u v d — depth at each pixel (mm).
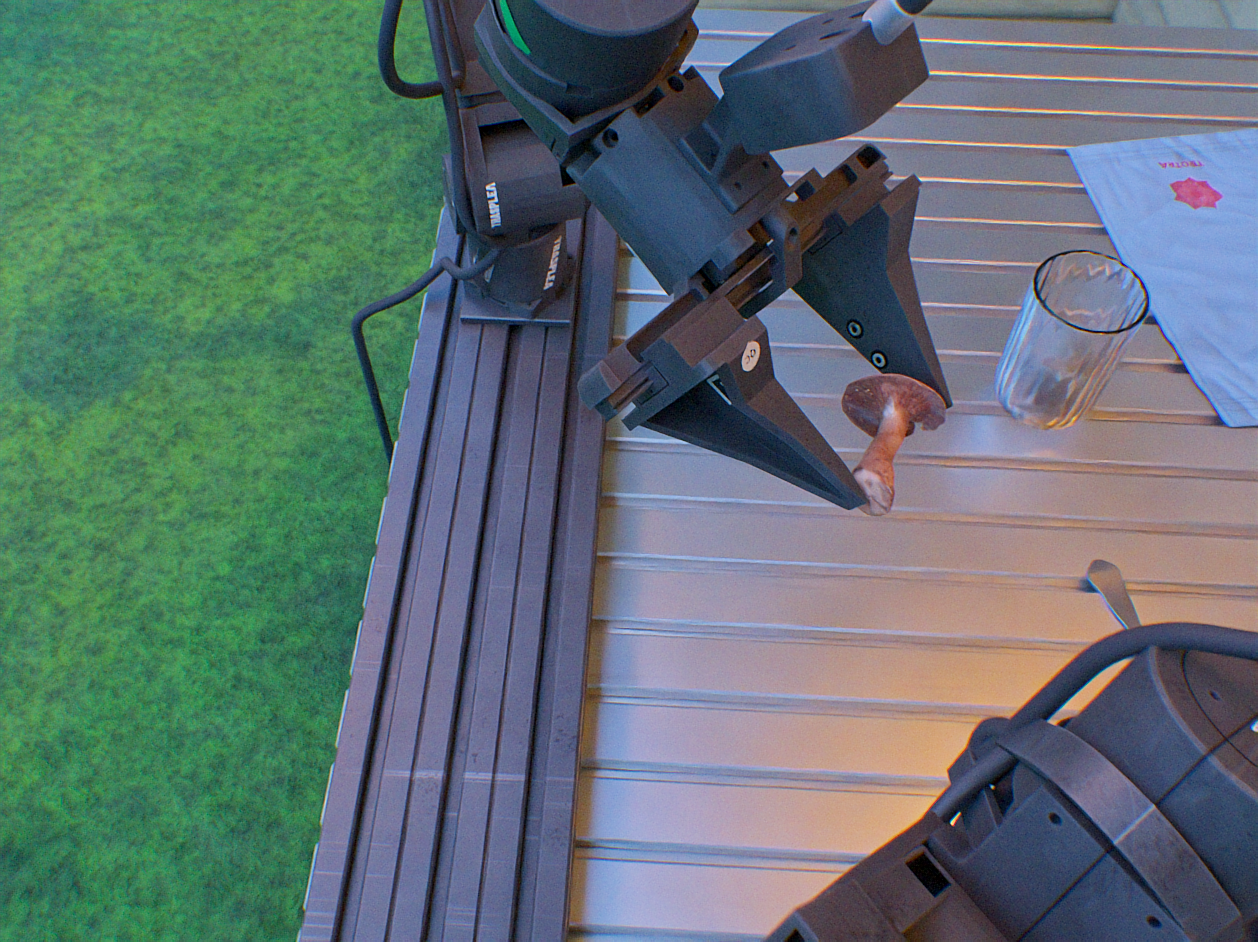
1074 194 857
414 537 650
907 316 425
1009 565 681
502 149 616
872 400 429
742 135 349
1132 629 294
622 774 621
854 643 665
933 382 430
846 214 425
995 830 294
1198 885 264
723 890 577
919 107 912
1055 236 832
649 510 701
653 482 712
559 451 676
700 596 668
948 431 735
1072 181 864
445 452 674
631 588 671
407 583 634
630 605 665
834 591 671
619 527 694
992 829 322
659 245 395
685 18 333
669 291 409
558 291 737
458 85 588
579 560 635
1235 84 929
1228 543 690
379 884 538
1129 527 706
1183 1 1739
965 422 739
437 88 568
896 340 433
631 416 397
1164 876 263
